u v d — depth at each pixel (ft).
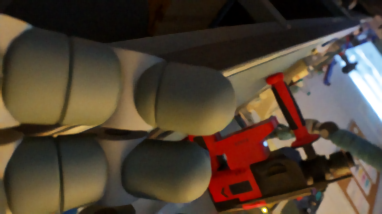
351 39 5.470
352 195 5.001
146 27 1.554
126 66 0.209
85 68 0.179
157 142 0.264
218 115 0.208
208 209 3.161
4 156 0.178
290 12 3.993
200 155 0.258
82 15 1.099
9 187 0.177
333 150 5.619
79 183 0.215
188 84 0.206
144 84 0.210
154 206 2.832
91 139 0.243
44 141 0.214
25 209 0.188
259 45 0.889
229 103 0.212
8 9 0.838
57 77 0.165
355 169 5.663
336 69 8.995
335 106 7.042
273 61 1.035
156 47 0.740
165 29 3.648
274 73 1.533
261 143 1.524
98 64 0.187
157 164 0.243
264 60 0.915
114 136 0.260
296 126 1.397
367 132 7.465
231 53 0.758
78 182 0.215
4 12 0.837
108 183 0.248
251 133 1.477
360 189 5.325
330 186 4.802
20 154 0.191
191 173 0.240
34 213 0.198
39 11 0.926
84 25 1.167
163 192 0.243
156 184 0.241
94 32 1.259
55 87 0.165
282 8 4.075
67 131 0.401
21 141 0.201
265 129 1.426
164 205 2.768
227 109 0.211
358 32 5.187
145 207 2.773
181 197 0.245
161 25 3.483
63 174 0.206
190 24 3.965
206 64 0.662
